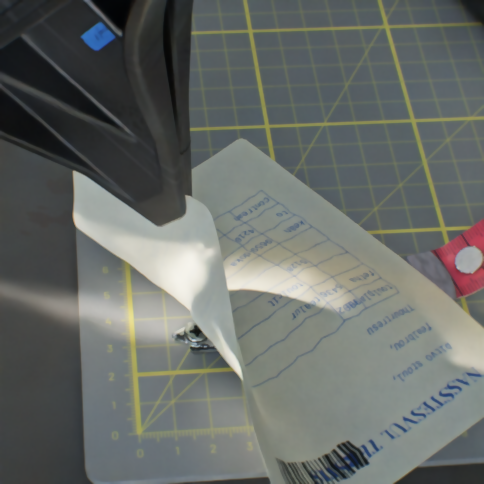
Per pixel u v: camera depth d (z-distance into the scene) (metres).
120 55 0.340
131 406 0.384
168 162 0.364
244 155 0.452
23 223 0.433
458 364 0.398
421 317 0.407
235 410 0.385
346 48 0.493
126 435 0.378
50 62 0.351
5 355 0.398
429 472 0.378
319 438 0.378
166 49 0.347
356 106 0.472
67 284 0.417
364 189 0.446
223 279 0.375
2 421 0.383
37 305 0.411
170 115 0.355
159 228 0.399
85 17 0.333
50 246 0.427
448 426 0.384
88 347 0.398
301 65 0.485
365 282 0.411
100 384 0.389
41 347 0.401
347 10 0.507
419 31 0.501
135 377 0.391
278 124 0.464
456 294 0.416
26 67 0.345
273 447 0.359
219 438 0.379
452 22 0.505
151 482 0.370
